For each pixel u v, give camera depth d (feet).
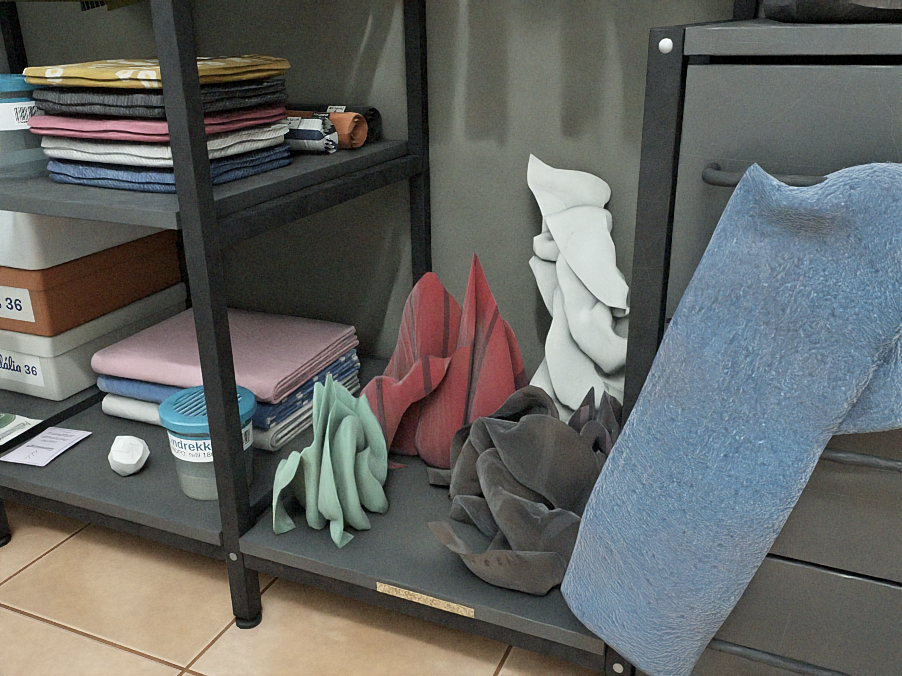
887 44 1.716
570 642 2.597
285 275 4.715
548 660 3.055
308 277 4.655
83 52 4.754
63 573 3.577
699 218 1.997
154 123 2.807
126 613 3.330
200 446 3.184
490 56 3.810
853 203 1.705
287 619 3.280
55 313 4.053
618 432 3.211
